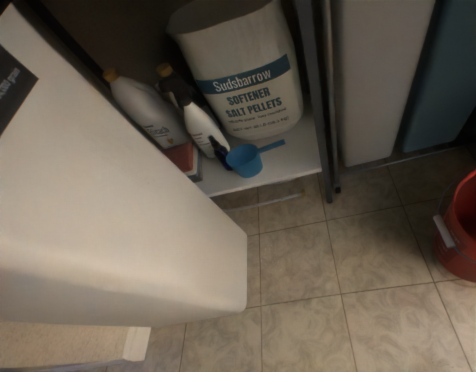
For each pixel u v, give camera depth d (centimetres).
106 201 38.5
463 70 59.7
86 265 34.0
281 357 74.1
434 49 54.8
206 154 89.5
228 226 80.7
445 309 69.9
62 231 31.6
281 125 82.8
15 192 27.7
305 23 41.6
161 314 64.9
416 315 70.8
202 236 63.4
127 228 41.2
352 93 61.1
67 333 64.8
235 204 106.8
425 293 72.9
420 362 65.8
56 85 34.6
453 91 64.6
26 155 29.4
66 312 49.2
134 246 41.8
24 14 67.3
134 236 42.2
